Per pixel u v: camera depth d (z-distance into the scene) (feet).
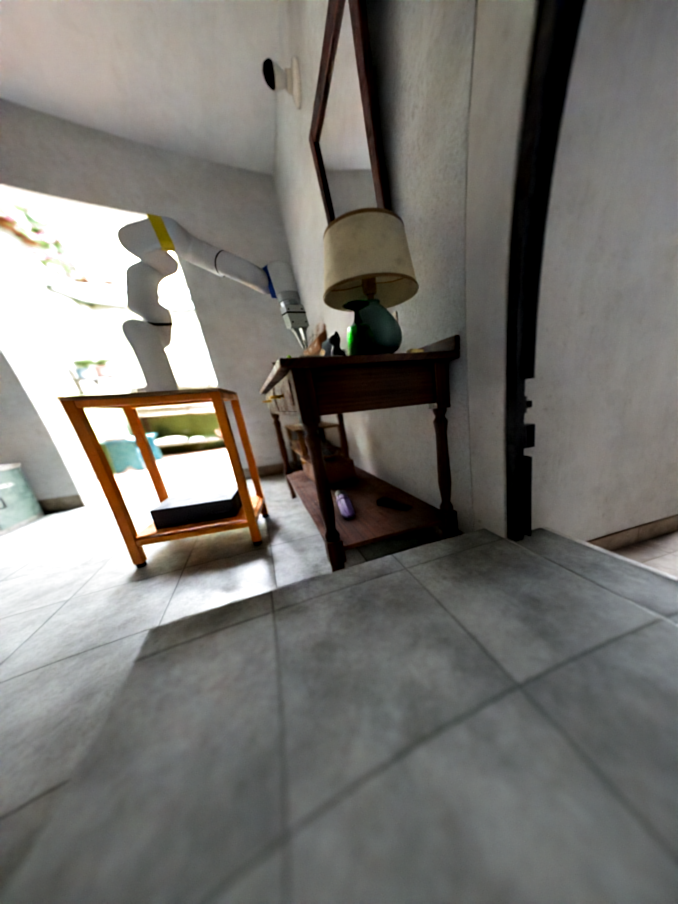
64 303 11.008
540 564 2.170
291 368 2.112
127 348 13.645
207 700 1.440
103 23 4.666
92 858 1.090
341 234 2.239
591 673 1.398
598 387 2.569
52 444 6.321
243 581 3.163
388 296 2.909
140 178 6.040
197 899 0.983
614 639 1.554
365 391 2.381
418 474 3.748
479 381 2.423
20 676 2.409
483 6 1.979
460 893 0.933
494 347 2.213
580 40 1.862
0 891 1.490
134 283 3.352
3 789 1.782
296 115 4.768
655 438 2.998
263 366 7.345
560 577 2.017
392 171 2.918
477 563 2.243
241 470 3.671
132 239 3.062
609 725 1.224
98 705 2.072
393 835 1.014
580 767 1.121
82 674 2.317
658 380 2.809
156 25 4.660
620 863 0.969
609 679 1.374
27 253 10.112
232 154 6.219
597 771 1.114
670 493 3.294
